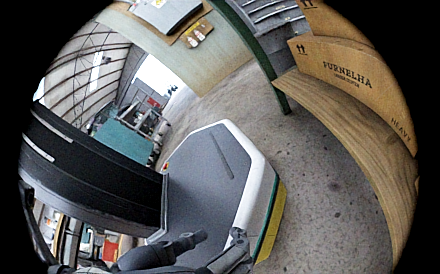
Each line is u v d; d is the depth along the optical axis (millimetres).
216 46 1131
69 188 144
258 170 204
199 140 404
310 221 289
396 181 62
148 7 415
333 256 197
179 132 1584
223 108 1002
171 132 1960
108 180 246
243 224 179
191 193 299
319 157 342
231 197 213
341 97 173
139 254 67
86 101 4640
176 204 326
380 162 93
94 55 2720
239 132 285
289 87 305
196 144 406
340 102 174
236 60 1309
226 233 186
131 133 1448
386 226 111
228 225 191
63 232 424
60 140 149
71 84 2466
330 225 243
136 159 1388
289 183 387
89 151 228
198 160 347
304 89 261
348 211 219
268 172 222
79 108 4242
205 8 642
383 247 93
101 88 5539
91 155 230
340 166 279
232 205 204
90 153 229
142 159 1467
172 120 2547
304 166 371
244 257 91
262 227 233
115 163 292
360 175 222
